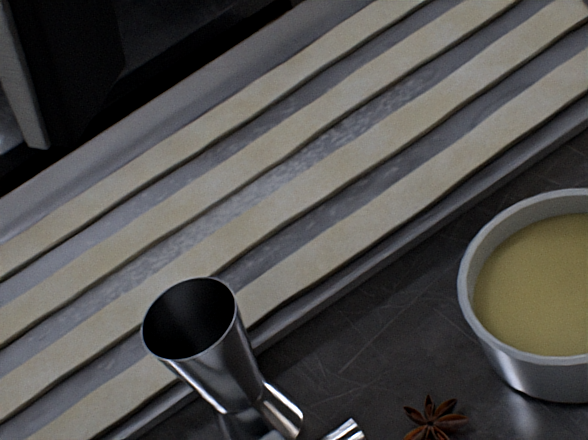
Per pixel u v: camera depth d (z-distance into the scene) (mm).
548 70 631
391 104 655
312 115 666
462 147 610
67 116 81
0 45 77
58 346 613
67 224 675
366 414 531
